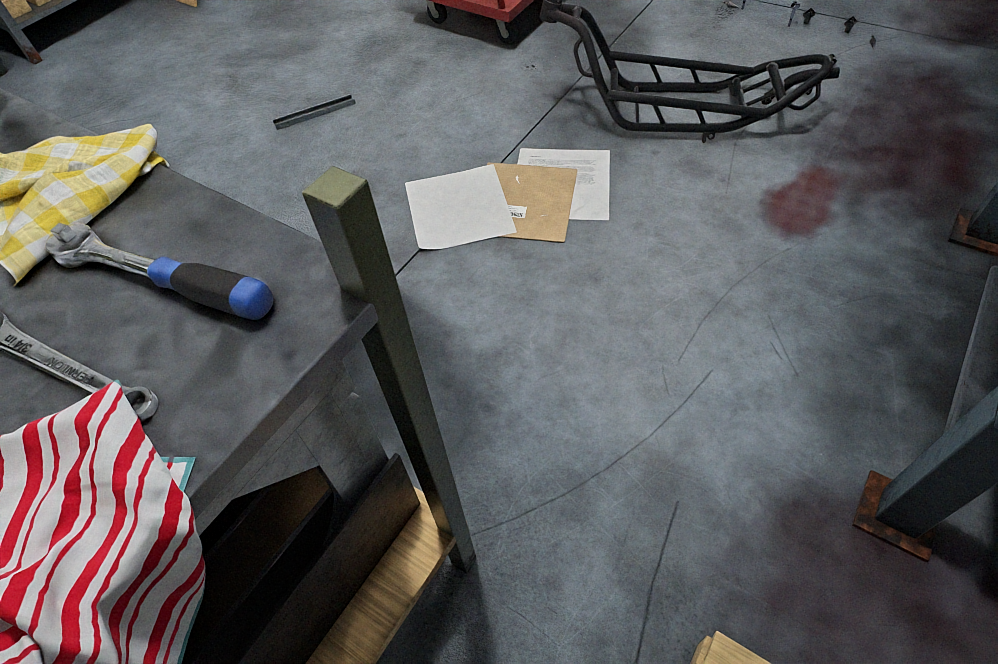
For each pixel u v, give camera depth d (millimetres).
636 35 2498
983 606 1228
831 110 2144
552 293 1752
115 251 627
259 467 738
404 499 1099
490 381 1595
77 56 2657
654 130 2083
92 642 439
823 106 2160
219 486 517
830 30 2426
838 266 1744
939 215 1829
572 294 1745
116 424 502
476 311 1731
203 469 504
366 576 1096
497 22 2463
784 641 1212
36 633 418
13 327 596
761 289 1714
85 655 434
